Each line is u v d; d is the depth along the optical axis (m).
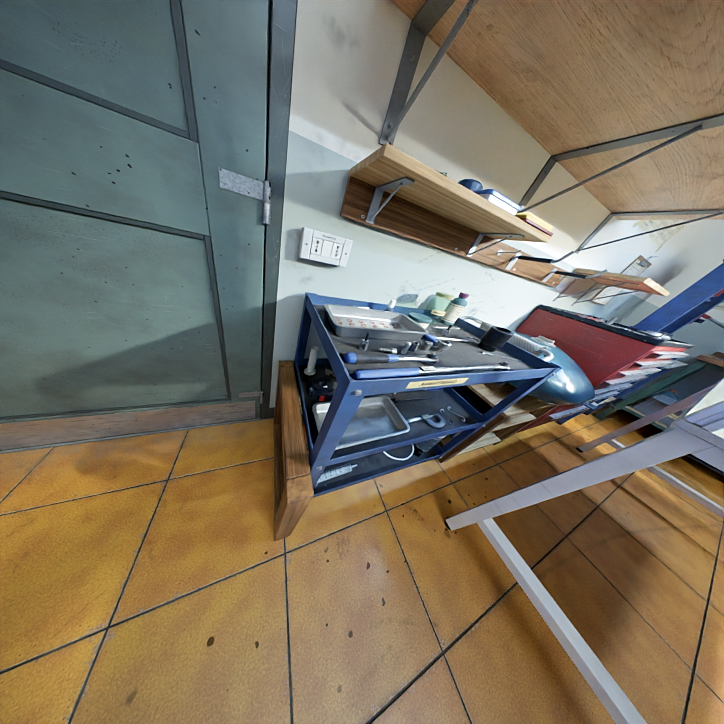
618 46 0.291
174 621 0.445
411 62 0.355
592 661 0.420
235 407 0.837
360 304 0.653
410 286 0.701
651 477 1.246
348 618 0.505
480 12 0.295
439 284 0.738
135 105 0.307
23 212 0.341
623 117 0.392
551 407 0.938
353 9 0.305
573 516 0.892
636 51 0.291
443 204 0.450
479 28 0.314
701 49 0.272
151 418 0.730
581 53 0.311
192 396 0.736
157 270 0.453
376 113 0.387
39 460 0.631
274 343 0.678
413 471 0.901
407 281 0.682
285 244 0.489
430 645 0.498
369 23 0.317
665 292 0.921
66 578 0.461
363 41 0.327
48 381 0.538
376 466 0.736
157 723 0.356
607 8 0.258
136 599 0.458
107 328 0.499
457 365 0.444
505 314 1.020
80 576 0.467
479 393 0.809
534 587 0.504
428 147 0.450
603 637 0.582
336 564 0.584
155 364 0.604
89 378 0.569
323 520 0.668
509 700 0.457
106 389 0.608
